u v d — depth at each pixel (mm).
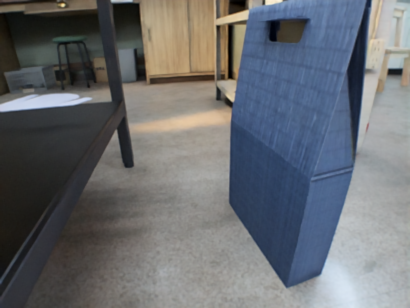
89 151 427
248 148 485
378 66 711
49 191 306
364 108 800
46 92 2108
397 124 1157
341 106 304
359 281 424
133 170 814
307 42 315
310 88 314
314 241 384
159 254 501
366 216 579
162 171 804
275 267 450
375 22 676
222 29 2013
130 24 2421
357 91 290
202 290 426
